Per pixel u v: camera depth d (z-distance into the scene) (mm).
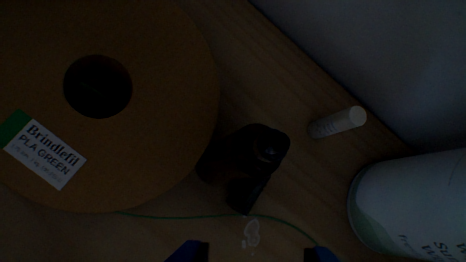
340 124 409
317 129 448
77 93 395
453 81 390
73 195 320
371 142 492
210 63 371
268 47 467
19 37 324
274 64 466
